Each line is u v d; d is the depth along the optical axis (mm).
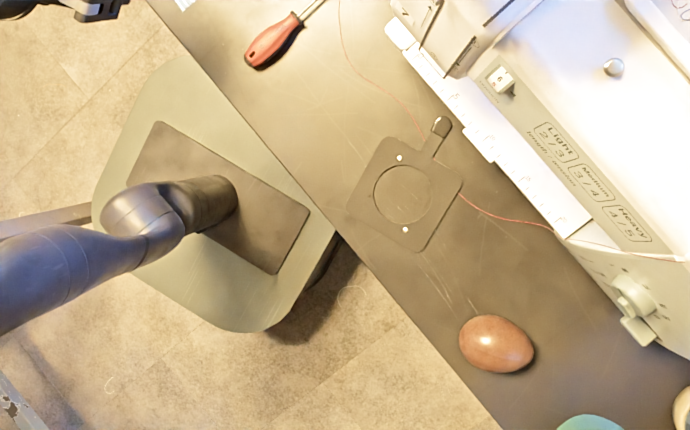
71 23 1506
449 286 672
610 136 358
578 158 390
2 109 1569
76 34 1507
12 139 1575
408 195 668
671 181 355
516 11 358
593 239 511
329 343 1490
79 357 1620
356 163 674
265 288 1182
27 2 472
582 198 431
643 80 351
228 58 685
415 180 665
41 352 1639
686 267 373
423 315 682
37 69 1538
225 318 1205
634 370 648
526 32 359
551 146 411
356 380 1489
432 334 683
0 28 1542
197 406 1576
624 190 371
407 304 683
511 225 652
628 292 461
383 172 670
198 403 1575
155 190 887
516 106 411
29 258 621
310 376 1510
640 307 458
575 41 355
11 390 1328
